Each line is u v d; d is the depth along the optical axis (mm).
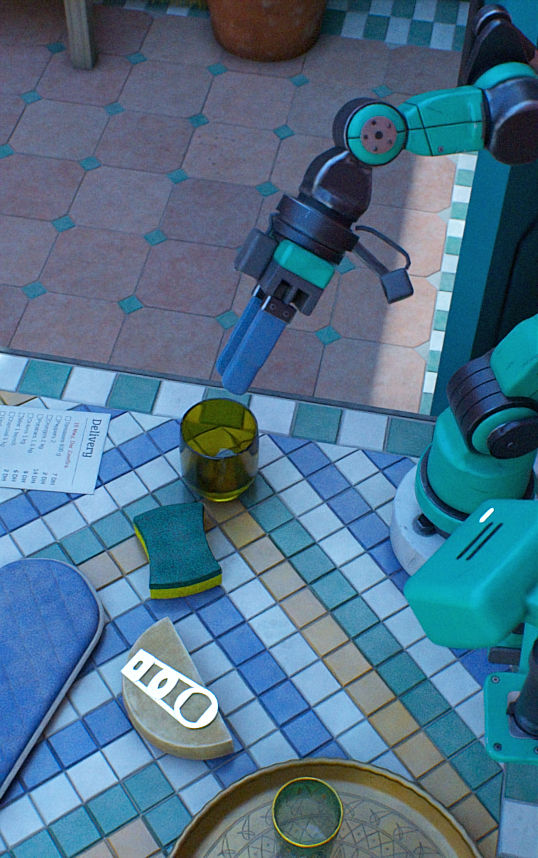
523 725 774
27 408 1326
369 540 1232
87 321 2436
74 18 2840
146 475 1275
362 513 1252
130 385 1351
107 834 1043
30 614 1146
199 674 1136
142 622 1168
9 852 1033
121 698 1120
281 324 811
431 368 2378
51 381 1352
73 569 1180
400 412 1336
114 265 2535
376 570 1210
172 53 2994
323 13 2971
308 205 803
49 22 3063
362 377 2360
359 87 2927
